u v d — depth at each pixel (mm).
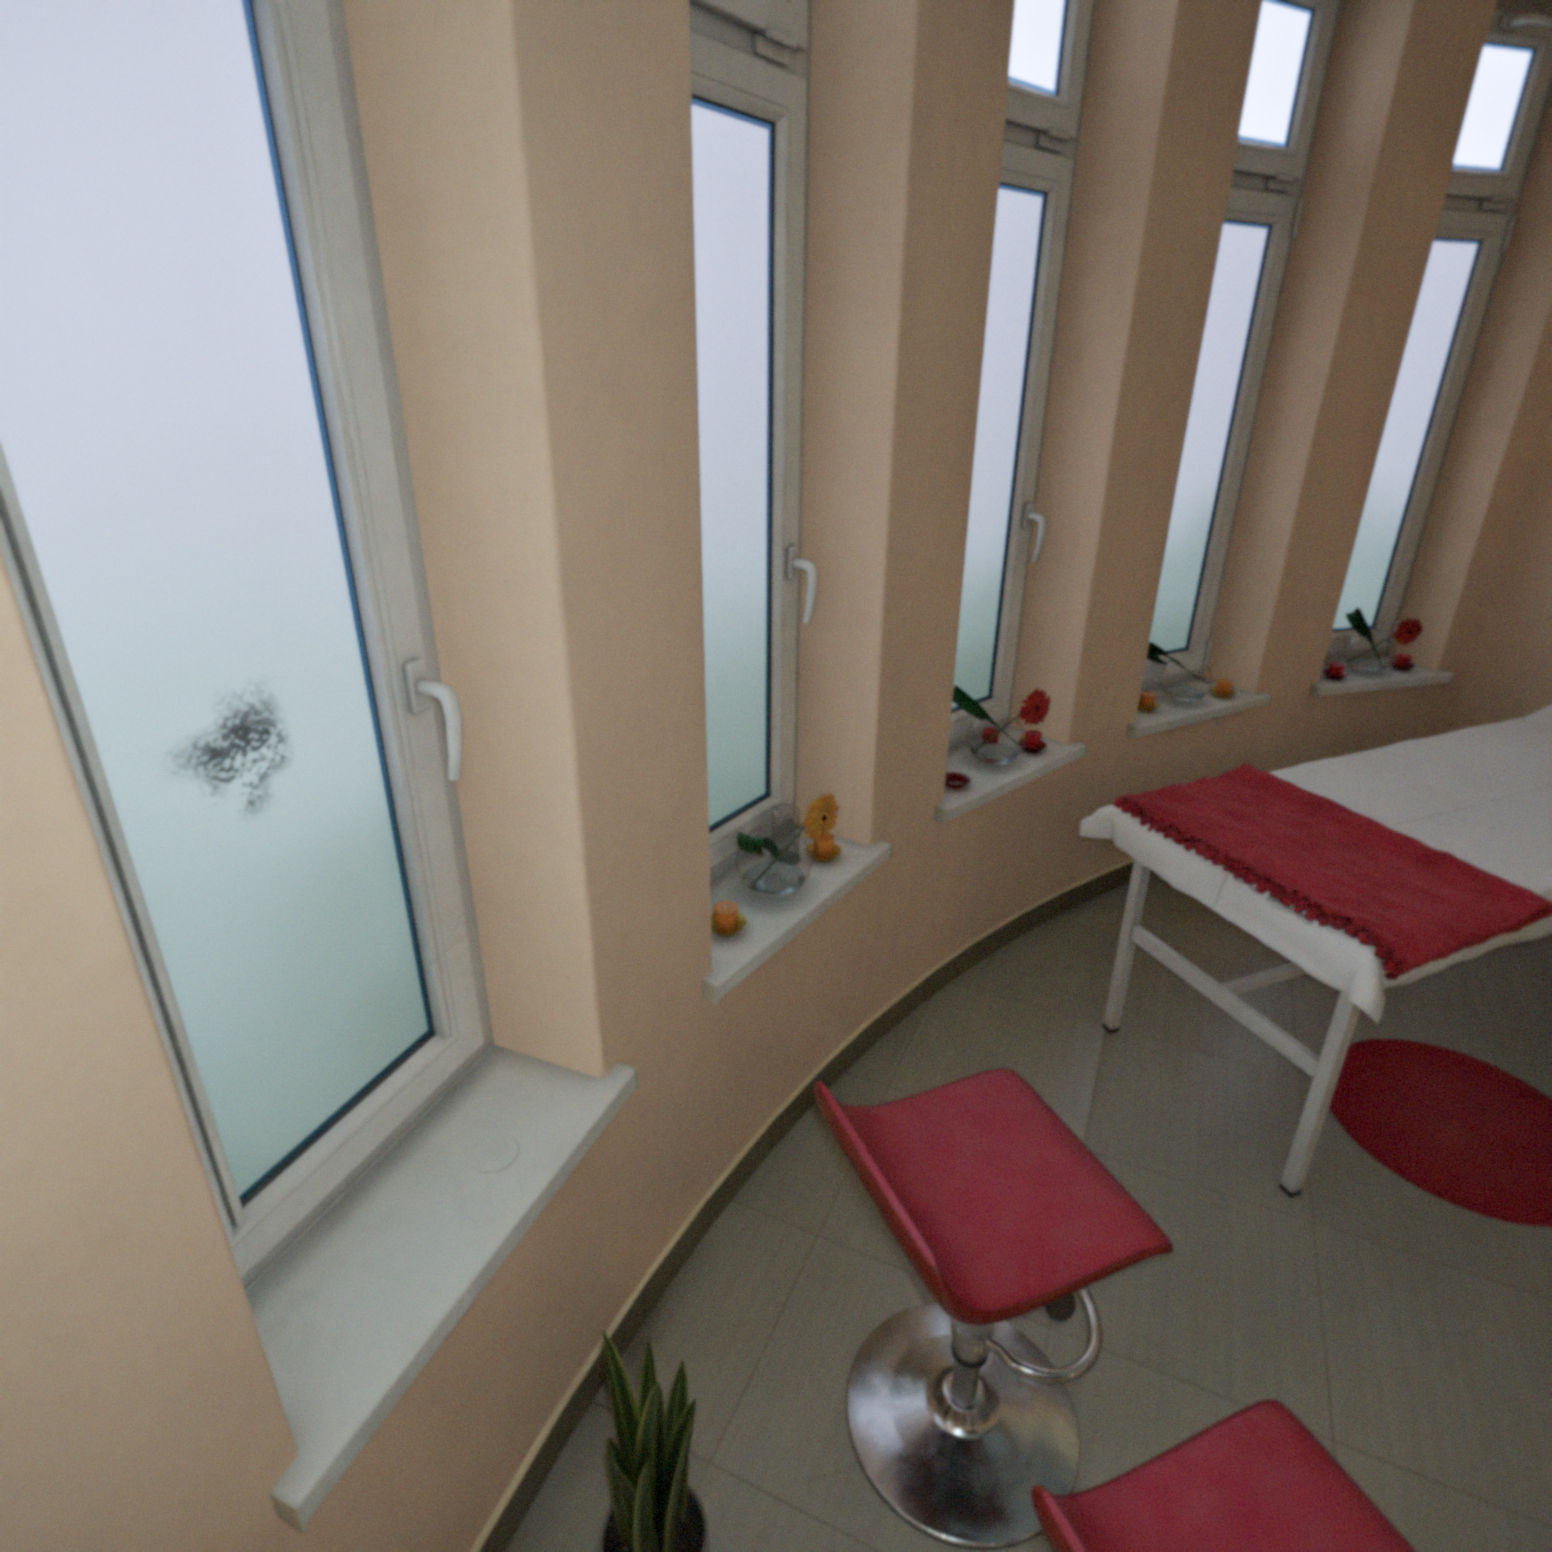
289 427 947
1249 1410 1039
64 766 606
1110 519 2392
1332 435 2746
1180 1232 1845
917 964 2425
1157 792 2164
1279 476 2830
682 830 1454
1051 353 2340
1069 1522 850
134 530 820
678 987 1548
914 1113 1397
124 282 780
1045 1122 1386
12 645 566
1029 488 2422
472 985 1349
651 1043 1506
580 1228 1412
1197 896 1938
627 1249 1572
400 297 1024
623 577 1194
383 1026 1220
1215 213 2230
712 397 1579
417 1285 1078
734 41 1421
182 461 850
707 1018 1663
